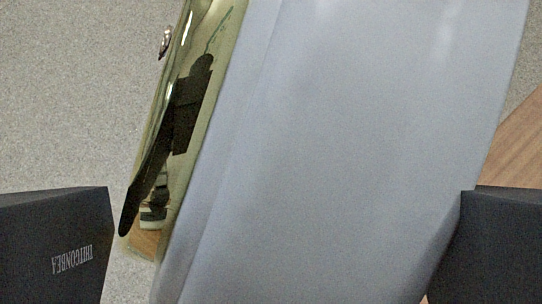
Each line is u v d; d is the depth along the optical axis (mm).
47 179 1281
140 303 1186
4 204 88
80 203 119
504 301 90
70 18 1429
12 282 86
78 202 118
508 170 405
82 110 1340
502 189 111
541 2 1441
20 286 89
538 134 414
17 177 1283
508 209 88
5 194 112
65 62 1385
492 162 407
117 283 1201
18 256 89
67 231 111
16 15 1432
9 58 1389
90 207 126
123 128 1324
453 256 114
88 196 125
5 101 1349
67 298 111
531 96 425
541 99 424
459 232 110
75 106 1344
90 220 126
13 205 87
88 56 1391
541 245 78
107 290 1196
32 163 1295
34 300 95
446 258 118
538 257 79
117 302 1187
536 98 425
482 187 118
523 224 83
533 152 410
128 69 1378
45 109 1342
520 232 84
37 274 96
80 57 1390
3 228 84
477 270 101
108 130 1322
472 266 104
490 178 403
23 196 106
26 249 92
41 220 98
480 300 100
